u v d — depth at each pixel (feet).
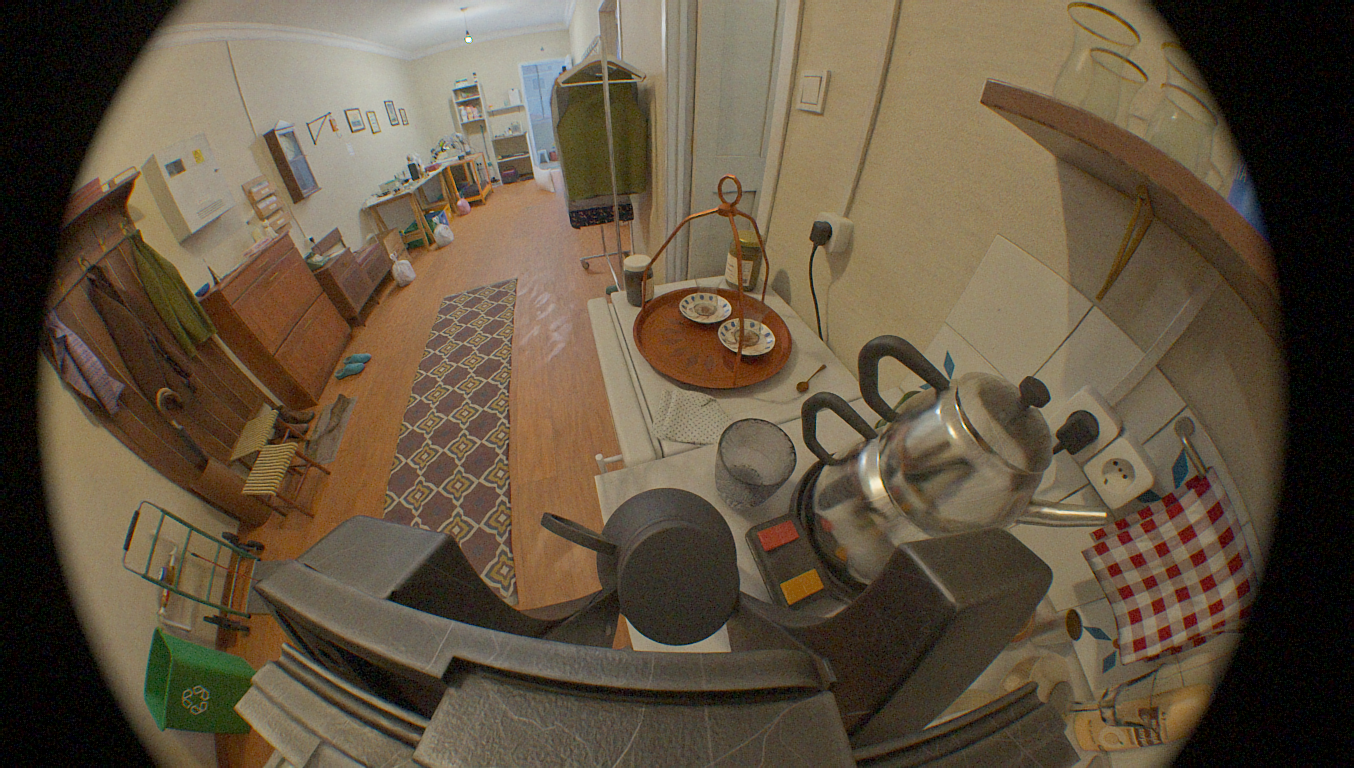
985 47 0.566
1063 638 0.582
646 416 1.794
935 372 0.665
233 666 1.561
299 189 4.974
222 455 3.080
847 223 1.680
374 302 8.134
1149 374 0.433
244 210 3.530
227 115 2.199
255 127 3.147
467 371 5.920
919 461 0.638
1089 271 0.593
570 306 7.334
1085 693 0.463
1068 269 0.672
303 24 2.864
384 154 9.524
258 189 3.723
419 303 7.830
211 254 2.850
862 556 0.821
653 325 2.238
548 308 7.307
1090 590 0.615
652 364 1.887
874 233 1.567
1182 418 0.312
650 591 0.312
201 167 1.909
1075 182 0.529
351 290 6.568
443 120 13.690
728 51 3.203
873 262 1.642
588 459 4.681
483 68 12.347
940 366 1.370
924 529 0.653
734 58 3.296
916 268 1.376
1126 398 0.529
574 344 6.408
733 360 2.001
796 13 1.276
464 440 4.850
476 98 13.469
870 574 0.817
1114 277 0.495
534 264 8.925
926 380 0.686
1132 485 0.469
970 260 1.077
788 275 2.498
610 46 6.337
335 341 6.111
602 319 2.332
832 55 1.273
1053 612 0.768
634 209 7.415
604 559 0.440
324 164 6.084
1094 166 0.346
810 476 1.244
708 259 5.906
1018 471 0.475
